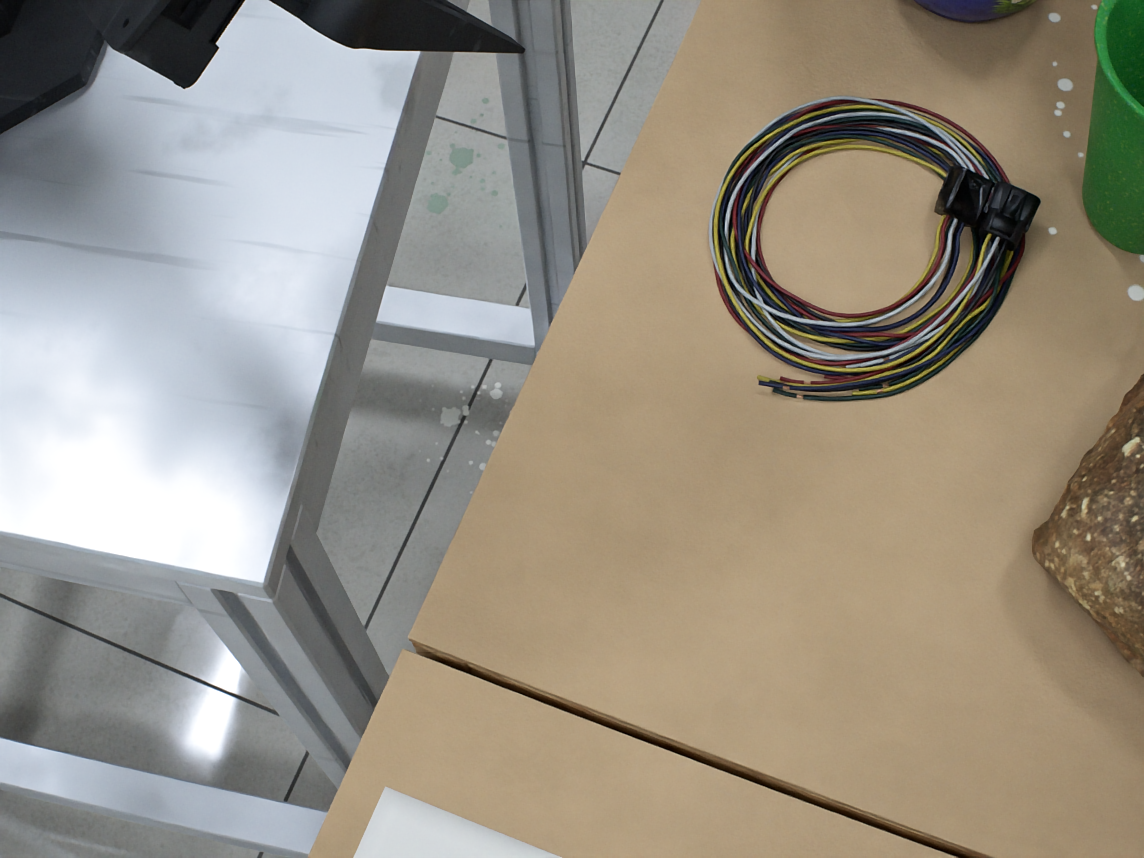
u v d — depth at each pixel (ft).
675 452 2.029
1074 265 2.111
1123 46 1.968
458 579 1.975
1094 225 2.111
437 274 5.168
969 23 2.275
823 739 1.877
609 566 1.974
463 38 1.573
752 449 2.026
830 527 1.981
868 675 1.905
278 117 2.207
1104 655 1.900
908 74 2.243
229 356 2.063
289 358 2.058
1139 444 1.789
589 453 2.034
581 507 2.006
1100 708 1.875
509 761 1.883
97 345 2.078
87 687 4.671
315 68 2.238
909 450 2.017
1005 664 1.902
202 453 2.010
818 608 1.941
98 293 2.109
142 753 4.586
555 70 3.358
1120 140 1.892
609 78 5.443
